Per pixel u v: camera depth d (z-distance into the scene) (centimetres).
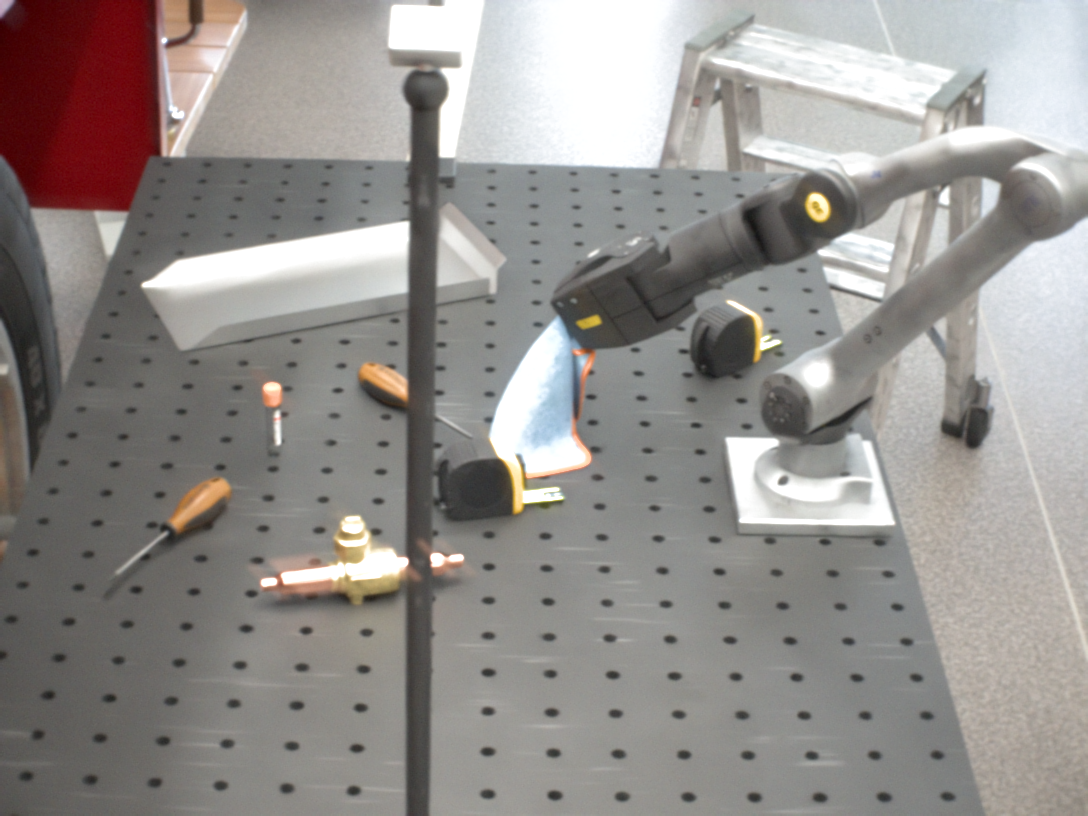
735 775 159.4
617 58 511.2
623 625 176.3
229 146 452.7
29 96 292.5
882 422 301.6
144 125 294.5
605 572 184.4
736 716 166.8
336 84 487.8
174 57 338.6
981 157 166.4
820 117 483.3
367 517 189.1
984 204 444.1
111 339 216.5
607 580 182.1
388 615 176.0
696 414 208.2
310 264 233.6
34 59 289.4
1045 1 574.4
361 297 227.0
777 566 185.1
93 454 196.2
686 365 217.0
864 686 170.0
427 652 136.9
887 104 290.2
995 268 169.2
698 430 205.4
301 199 249.3
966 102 295.9
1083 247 427.6
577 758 160.5
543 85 492.5
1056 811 269.5
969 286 171.6
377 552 177.5
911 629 177.3
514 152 455.7
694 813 155.3
